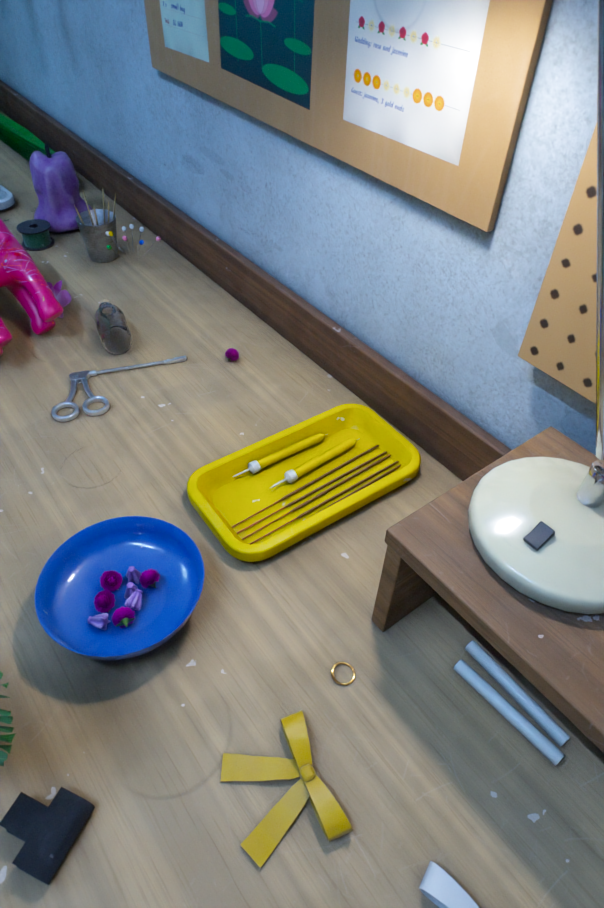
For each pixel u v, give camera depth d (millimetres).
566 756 475
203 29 720
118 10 879
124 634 525
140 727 480
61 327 857
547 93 444
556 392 545
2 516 621
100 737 473
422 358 668
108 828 430
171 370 797
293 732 466
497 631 398
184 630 539
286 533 589
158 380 782
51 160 993
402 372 695
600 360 380
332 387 784
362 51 548
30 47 1208
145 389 769
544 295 489
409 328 665
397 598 513
